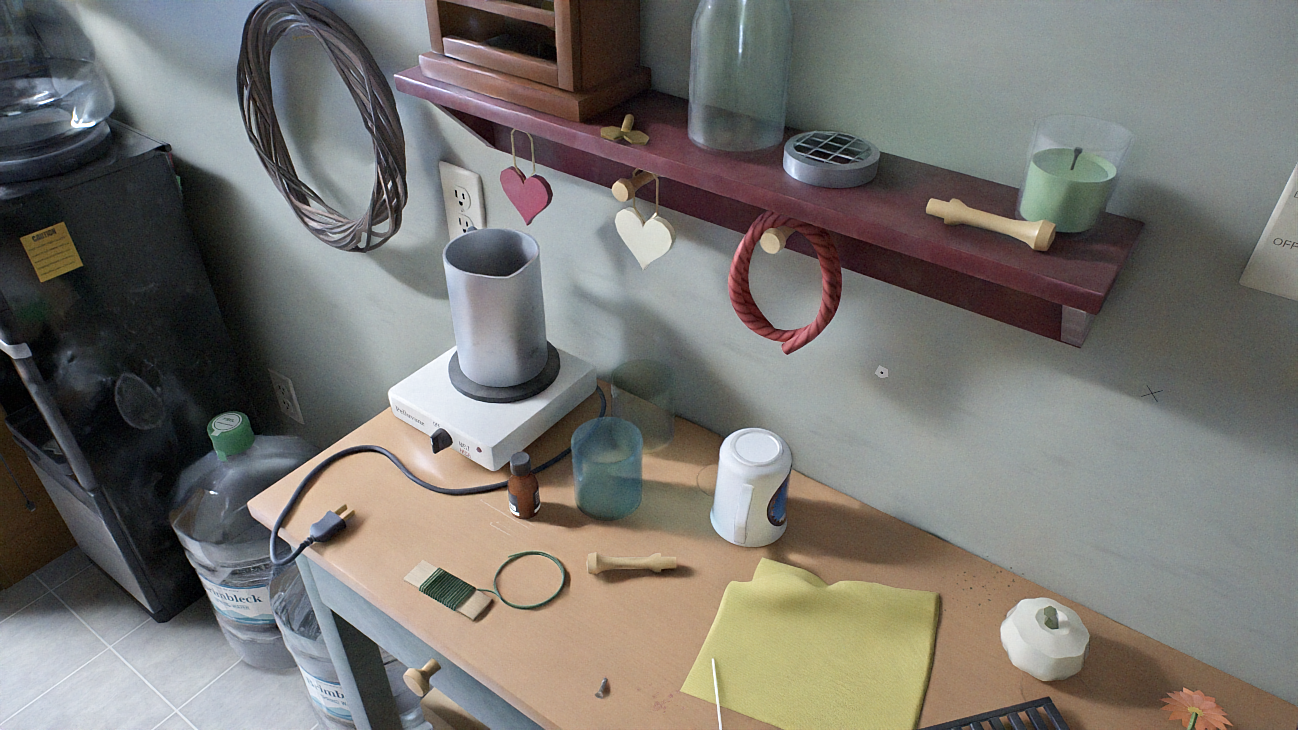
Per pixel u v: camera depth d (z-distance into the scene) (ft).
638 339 3.428
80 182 4.254
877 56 2.309
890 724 2.443
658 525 3.023
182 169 5.016
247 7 3.860
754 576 2.846
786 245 2.704
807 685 2.536
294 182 4.195
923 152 2.366
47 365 4.443
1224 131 1.934
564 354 3.512
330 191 4.208
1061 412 2.509
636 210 2.855
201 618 5.731
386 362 4.729
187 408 5.198
